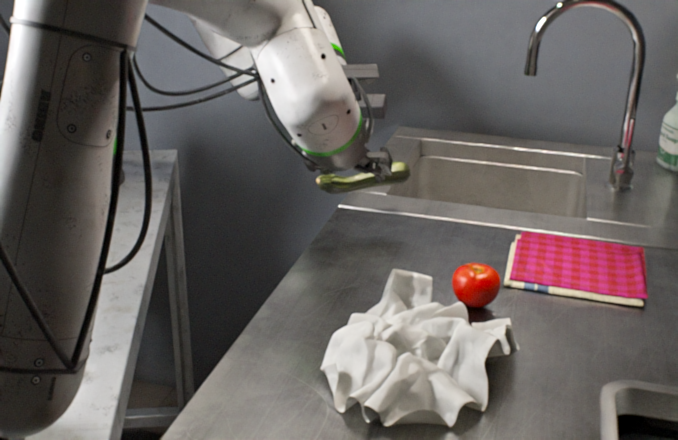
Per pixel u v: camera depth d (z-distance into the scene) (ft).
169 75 6.439
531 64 4.656
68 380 2.085
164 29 2.932
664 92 5.310
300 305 3.412
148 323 7.517
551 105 5.583
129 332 3.434
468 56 5.635
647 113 5.397
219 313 7.205
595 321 3.302
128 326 3.481
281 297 3.477
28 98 1.920
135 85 2.007
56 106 1.923
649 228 4.223
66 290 1.998
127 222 4.559
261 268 6.875
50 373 2.014
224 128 6.467
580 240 4.037
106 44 1.932
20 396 1.987
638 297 3.426
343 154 3.577
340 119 3.293
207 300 7.191
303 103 3.140
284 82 3.195
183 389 6.546
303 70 3.173
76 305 2.036
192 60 6.324
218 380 2.886
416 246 3.984
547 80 5.526
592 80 5.430
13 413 1.993
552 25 5.375
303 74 3.167
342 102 3.225
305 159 3.683
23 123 1.926
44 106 1.918
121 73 1.963
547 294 3.522
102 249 2.004
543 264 3.741
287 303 3.427
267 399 2.782
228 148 6.526
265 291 6.954
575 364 3.000
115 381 3.091
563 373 2.943
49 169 1.936
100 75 1.961
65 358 2.016
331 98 3.160
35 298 1.951
